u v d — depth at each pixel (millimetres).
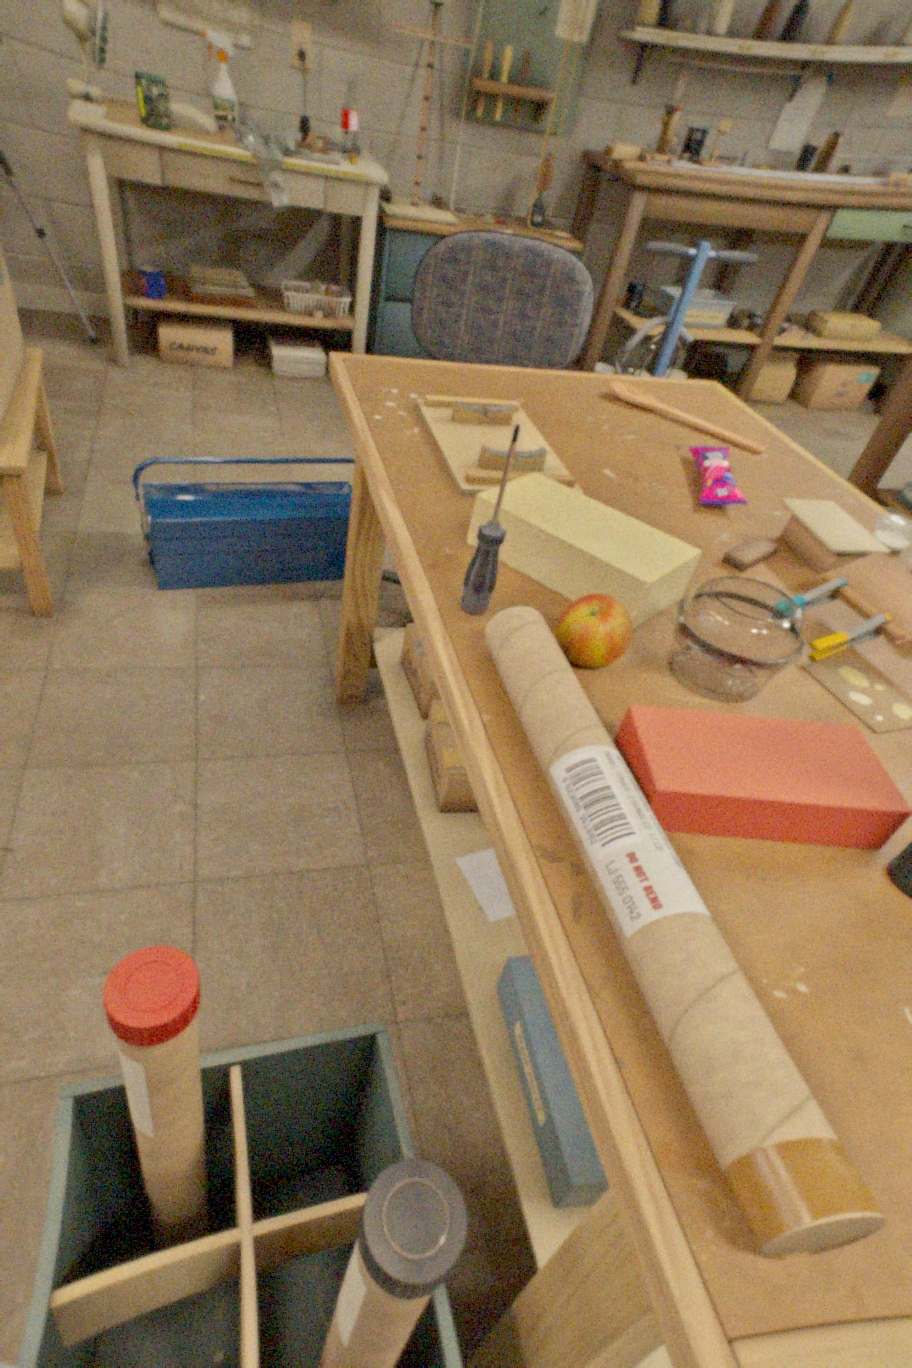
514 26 3125
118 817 1475
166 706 1716
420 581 858
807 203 3275
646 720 651
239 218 3355
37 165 3135
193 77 3054
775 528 1089
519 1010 1015
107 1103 760
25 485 1672
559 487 941
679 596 901
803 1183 390
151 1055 566
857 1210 384
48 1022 1181
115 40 2728
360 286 3089
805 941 566
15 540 1876
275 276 3524
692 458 1244
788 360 3868
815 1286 413
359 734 1736
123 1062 590
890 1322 411
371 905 1406
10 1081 1117
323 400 3178
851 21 3428
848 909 594
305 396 3180
